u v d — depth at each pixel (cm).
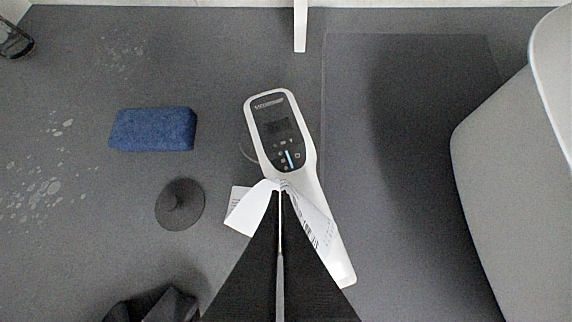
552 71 12.4
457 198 23.6
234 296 5.5
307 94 30.2
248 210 20.3
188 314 18.7
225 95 30.8
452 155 23.6
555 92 12.0
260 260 6.7
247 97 30.5
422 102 28.3
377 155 25.9
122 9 39.1
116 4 40.1
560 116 11.6
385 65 30.9
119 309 19.8
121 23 37.7
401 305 20.3
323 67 31.4
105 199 26.0
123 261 23.3
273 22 35.9
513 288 16.8
